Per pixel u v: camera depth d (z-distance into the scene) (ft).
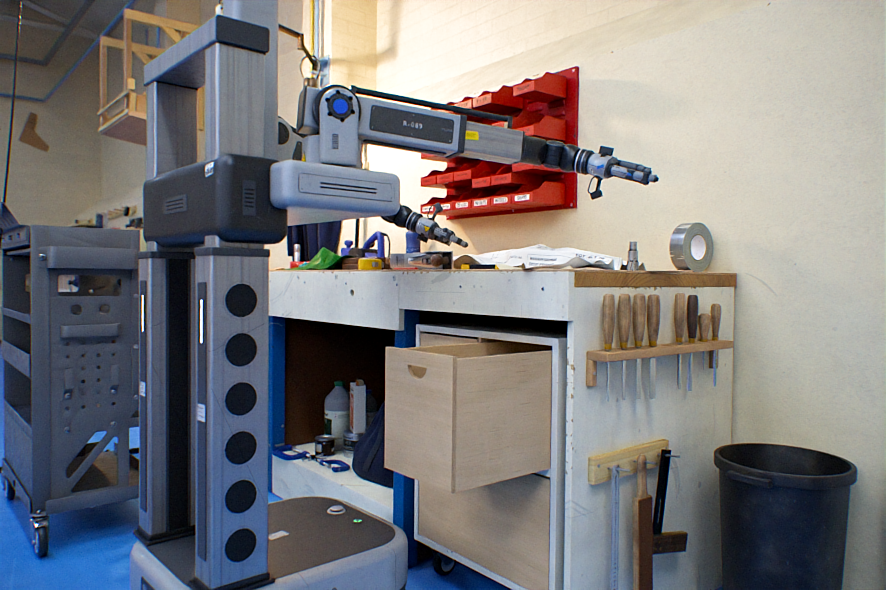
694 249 6.617
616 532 5.102
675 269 6.920
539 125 7.658
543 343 5.221
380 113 4.846
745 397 6.359
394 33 12.480
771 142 6.152
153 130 5.071
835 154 5.734
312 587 4.587
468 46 10.876
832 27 5.744
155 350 5.067
